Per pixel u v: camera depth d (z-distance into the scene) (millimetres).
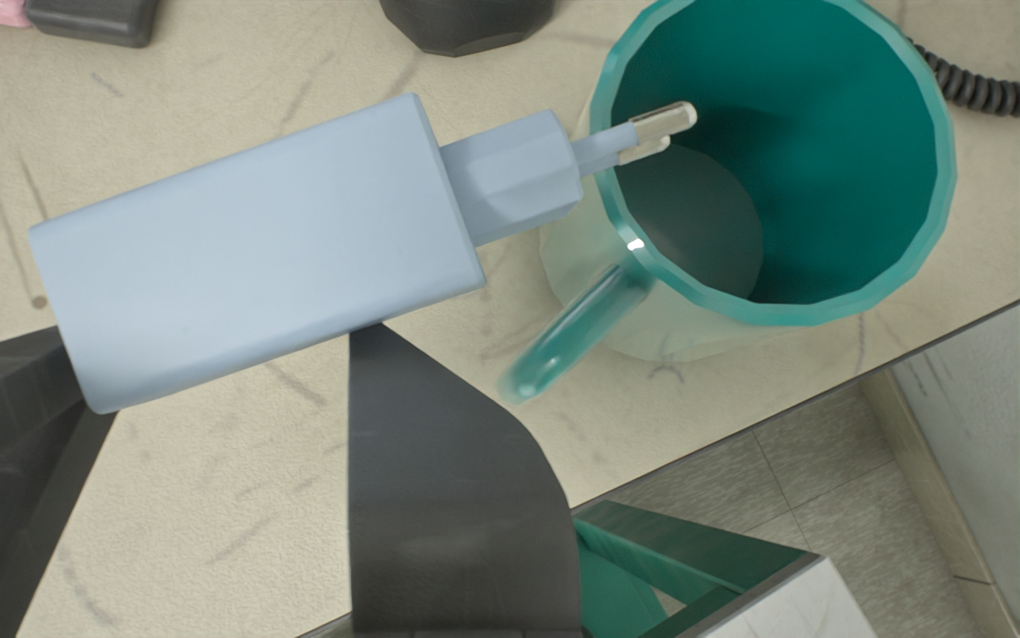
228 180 112
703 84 236
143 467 252
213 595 248
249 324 112
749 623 345
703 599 386
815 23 198
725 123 256
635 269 182
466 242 112
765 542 409
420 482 79
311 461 256
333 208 111
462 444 87
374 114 111
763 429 1020
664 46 205
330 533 253
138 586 247
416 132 111
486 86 278
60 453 122
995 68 292
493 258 269
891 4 293
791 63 216
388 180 111
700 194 271
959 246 281
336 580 251
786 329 183
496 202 118
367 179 111
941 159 185
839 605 348
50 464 120
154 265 112
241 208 112
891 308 276
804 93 222
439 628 73
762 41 211
